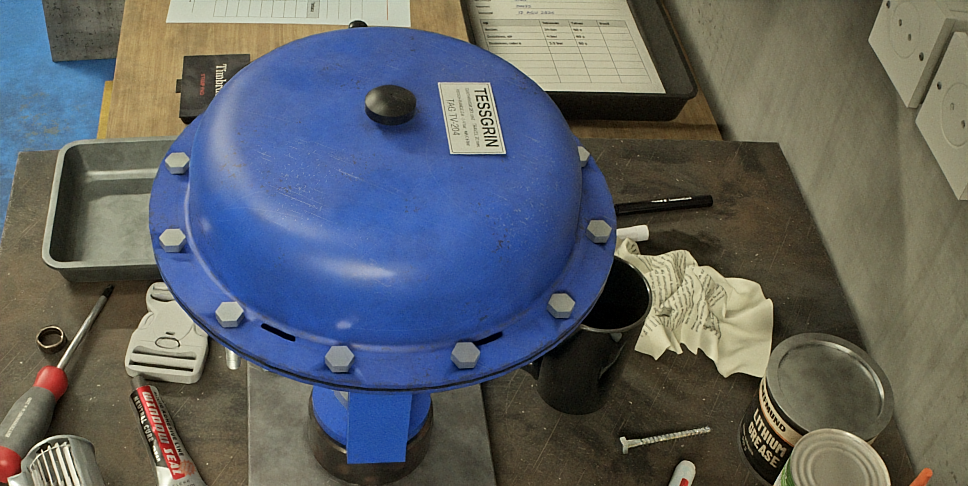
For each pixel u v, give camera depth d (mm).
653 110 1257
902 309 913
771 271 1008
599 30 1373
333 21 1362
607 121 1274
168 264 636
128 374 905
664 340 922
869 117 946
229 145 612
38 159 1051
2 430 831
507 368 608
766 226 1043
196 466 857
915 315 892
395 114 608
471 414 883
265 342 606
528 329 620
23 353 913
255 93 637
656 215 1042
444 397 891
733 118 1259
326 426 810
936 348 861
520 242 592
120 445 865
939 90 754
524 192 600
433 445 864
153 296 941
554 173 614
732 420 906
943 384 853
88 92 2424
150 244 988
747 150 1107
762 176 1085
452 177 601
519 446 882
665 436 884
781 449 834
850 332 970
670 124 1279
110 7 2385
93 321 930
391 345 605
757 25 1169
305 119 623
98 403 887
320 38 673
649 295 829
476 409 886
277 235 582
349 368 597
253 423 868
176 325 918
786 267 1012
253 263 594
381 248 574
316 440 832
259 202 589
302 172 599
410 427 811
